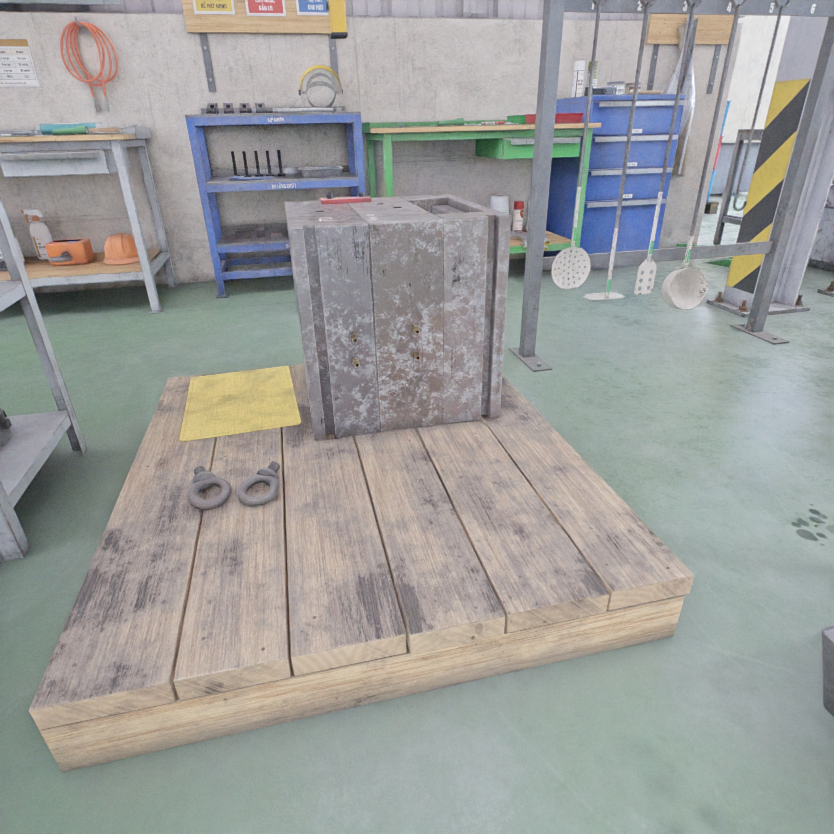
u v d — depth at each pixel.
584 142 1.898
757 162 2.565
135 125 2.990
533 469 1.265
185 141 3.206
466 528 1.084
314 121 2.928
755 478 1.473
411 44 3.242
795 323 2.589
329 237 1.187
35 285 2.800
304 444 1.389
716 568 1.180
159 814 0.776
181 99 3.112
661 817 0.759
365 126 3.149
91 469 1.585
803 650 0.993
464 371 1.407
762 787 0.790
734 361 2.195
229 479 1.255
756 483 1.453
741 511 1.350
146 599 0.936
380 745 0.856
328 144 3.379
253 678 0.828
